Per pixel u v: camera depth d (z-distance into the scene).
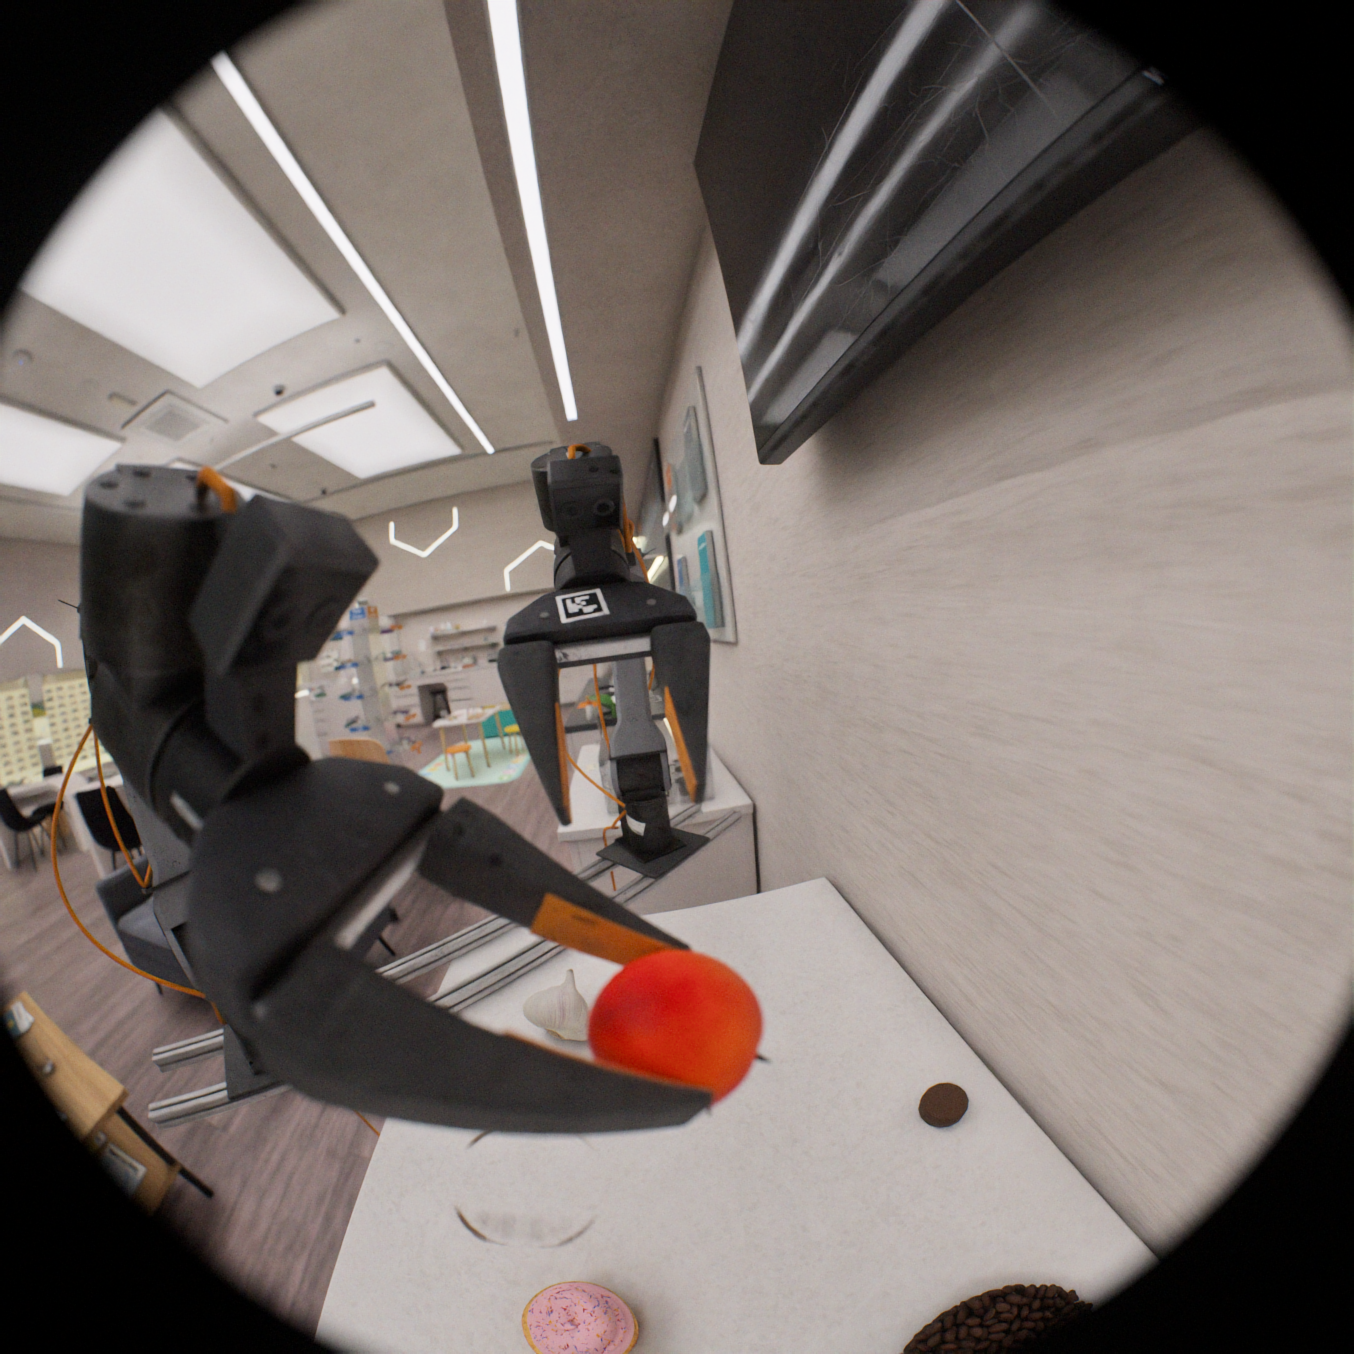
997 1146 0.127
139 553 0.052
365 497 5.781
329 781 0.109
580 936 0.135
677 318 0.922
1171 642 0.115
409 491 6.126
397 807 0.121
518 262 0.623
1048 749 0.199
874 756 0.415
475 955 0.427
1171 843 0.110
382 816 0.112
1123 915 0.131
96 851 1.118
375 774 0.129
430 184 1.239
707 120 0.287
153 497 0.056
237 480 3.544
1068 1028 0.144
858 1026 0.285
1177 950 0.091
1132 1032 0.098
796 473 0.500
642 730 0.627
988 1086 0.179
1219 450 0.071
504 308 2.640
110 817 0.150
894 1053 0.245
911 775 0.351
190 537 0.065
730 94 0.213
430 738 5.887
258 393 2.361
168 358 1.267
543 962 0.421
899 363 0.266
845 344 0.234
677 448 1.189
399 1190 0.121
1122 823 0.142
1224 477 0.072
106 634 0.051
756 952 0.415
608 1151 0.191
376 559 0.105
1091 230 0.077
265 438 3.080
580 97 0.265
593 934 0.135
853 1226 0.108
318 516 0.088
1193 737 0.104
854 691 0.446
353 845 0.094
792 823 0.687
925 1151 0.148
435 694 7.048
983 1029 0.223
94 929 0.709
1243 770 0.076
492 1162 0.169
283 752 0.097
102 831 1.001
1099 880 0.152
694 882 0.916
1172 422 0.089
